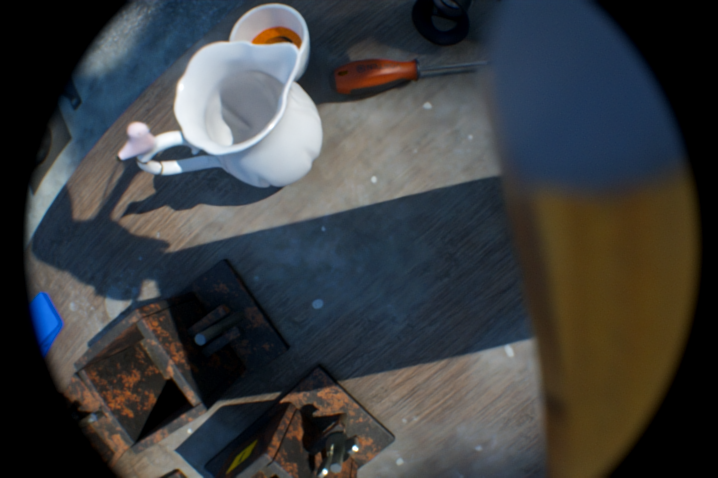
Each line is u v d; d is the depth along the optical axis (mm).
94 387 190
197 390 190
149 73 1125
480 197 253
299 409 256
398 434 262
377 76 229
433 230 255
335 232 258
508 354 256
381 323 259
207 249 262
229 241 261
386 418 262
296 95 176
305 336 262
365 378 261
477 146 252
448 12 243
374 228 257
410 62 232
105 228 265
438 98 252
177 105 151
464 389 258
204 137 157
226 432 267
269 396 265
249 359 256
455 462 261
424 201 255
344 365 261
